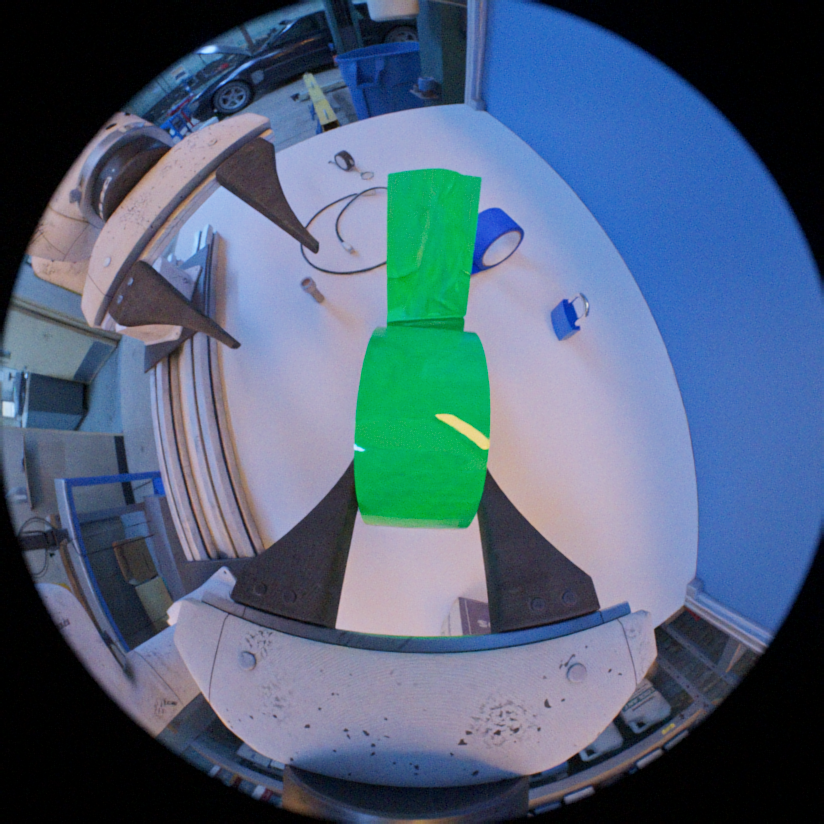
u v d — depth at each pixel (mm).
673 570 243
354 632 57
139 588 676
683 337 237
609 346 285
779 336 81
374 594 277
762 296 89
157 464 1169
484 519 90
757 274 85
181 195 69
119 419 1243
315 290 286
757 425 133
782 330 74
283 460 299
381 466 95
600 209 281
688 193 122
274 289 323
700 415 237
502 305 299
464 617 226
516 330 295
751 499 139
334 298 314
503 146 329
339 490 99
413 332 118
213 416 283
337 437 297
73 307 704
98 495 835
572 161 266
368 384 97
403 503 101
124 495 1081
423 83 499
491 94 288
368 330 306
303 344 311
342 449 295
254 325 320
